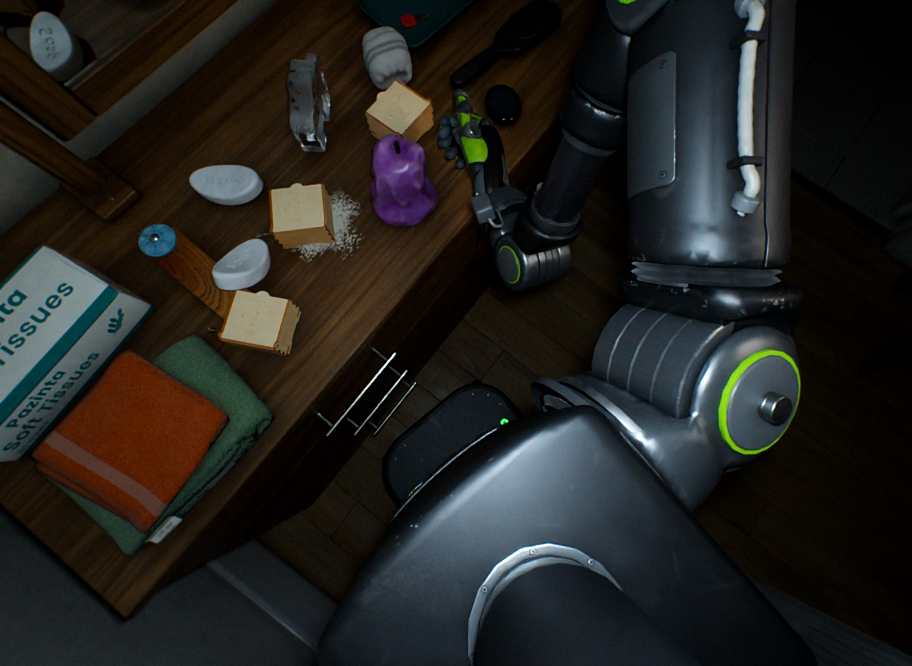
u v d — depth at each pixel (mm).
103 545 545
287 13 742
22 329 531
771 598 281
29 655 640
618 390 264
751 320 245
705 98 233
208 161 672
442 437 1189
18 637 652
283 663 939
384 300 635
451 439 1189
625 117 346
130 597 534
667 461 224
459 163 613
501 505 199
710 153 233
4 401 511
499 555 194
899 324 1595
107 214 629
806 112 1791
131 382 528
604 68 315
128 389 527
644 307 288
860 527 1426
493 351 1499
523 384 1478
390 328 735
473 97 722
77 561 540
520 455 204
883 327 1590
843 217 1687
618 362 279
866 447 1486
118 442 513
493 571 191
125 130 700
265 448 580
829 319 1587
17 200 641
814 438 1484
